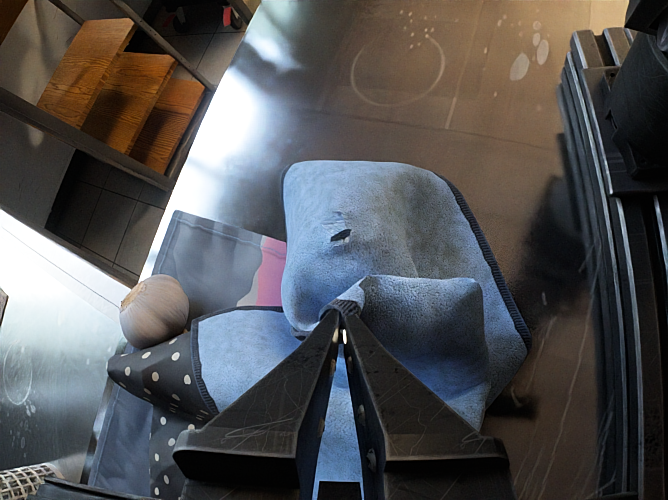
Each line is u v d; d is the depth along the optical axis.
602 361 0.163
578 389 0.164
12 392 0.441
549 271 0.182
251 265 0.246
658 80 0.104
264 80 0.284
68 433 0.381
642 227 0.144
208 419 0.214
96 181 1.732
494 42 0.221
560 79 0.201
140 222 1.535
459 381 0.165
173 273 0.270
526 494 0.160
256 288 0.241
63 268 0.447
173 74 1.702
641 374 0.131
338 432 0.154
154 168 1.486
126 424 0.256
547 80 0.204
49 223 1.737
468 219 0.201
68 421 0.385
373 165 0.195
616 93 0.136
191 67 1.374
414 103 0.232
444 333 0.148
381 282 0.148
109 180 1.691
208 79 1.593
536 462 0.163
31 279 0.473
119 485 0.246
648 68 0.106
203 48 1.667
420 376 0.174
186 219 0.278
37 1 1.229
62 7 1.200
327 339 0.119
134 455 0.247
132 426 0.253
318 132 0.253
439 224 0.205
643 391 0.129
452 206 0.204
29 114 0.536
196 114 1.563
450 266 0.199
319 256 0.166
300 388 0.092
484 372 0.164
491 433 0.174
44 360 0.424
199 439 0.074
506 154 0.204
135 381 0.205
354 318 0.135
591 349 0.166
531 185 0.195
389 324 0.149
